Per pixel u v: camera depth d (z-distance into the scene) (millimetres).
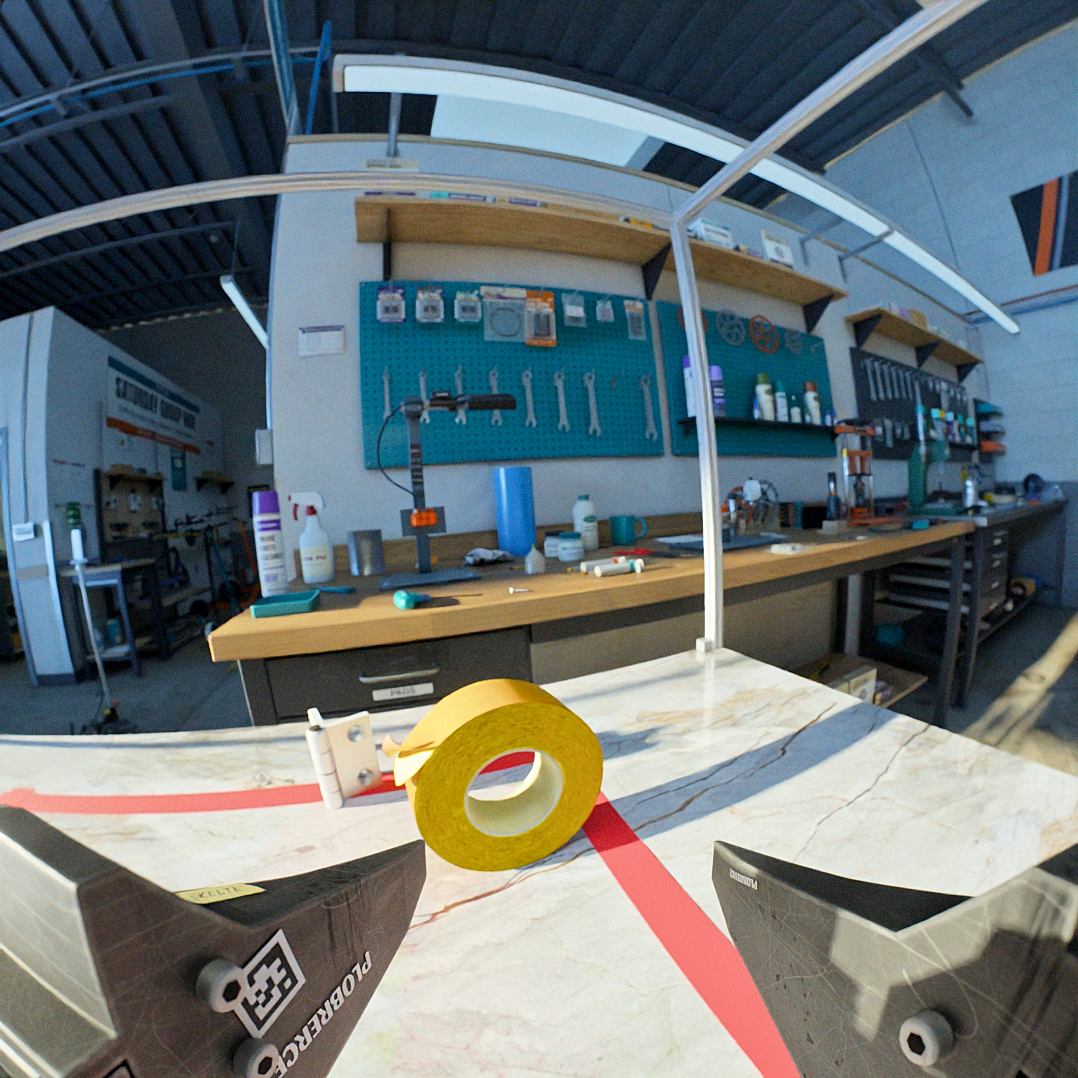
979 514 1469
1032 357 2190
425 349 1291
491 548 1400
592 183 1440
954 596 1327
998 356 2484
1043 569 2341
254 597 4860
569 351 1432
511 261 1372
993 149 1829
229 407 6273
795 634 1885
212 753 408
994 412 2437
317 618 668
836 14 1606
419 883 82
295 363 1196
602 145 3954
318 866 260
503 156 1328
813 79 2370
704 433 632
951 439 2170
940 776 260
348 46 2086
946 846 192
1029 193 1717
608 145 3952
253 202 3106
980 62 1441
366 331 1232
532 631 773
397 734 473
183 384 5977
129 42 1346
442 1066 123
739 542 1140
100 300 4490
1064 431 2053
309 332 1197
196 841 265
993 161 1883
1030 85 1227
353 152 1168
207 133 1984
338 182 445
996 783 224
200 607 4646
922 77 1888
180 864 236
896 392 1993
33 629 2261
